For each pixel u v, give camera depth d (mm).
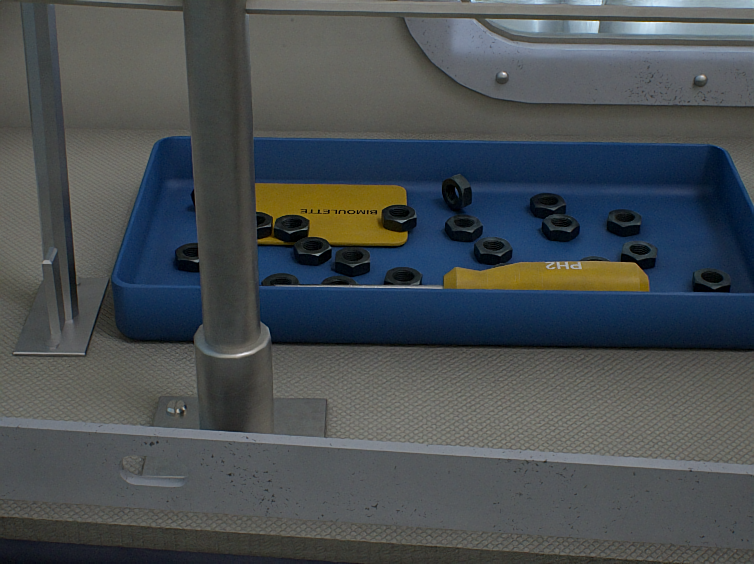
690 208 826
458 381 679
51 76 654
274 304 689
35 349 694
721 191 825
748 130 914
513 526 585
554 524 582
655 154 830
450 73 894
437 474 574
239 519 592
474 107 908
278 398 659
